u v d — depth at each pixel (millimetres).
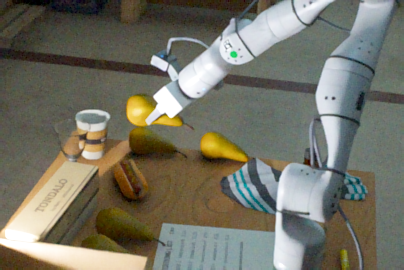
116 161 2141
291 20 1562
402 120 4332
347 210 1975
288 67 4941
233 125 4179
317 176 1421
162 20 5619
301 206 1418
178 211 1935
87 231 1840
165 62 1766
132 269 1507
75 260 1518
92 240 1682
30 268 1543
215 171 2118
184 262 1749
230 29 1653
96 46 5106
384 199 3581
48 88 4488
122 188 1966
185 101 1754
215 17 5732
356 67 1435
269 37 1601
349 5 6139
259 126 4183
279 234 1464
